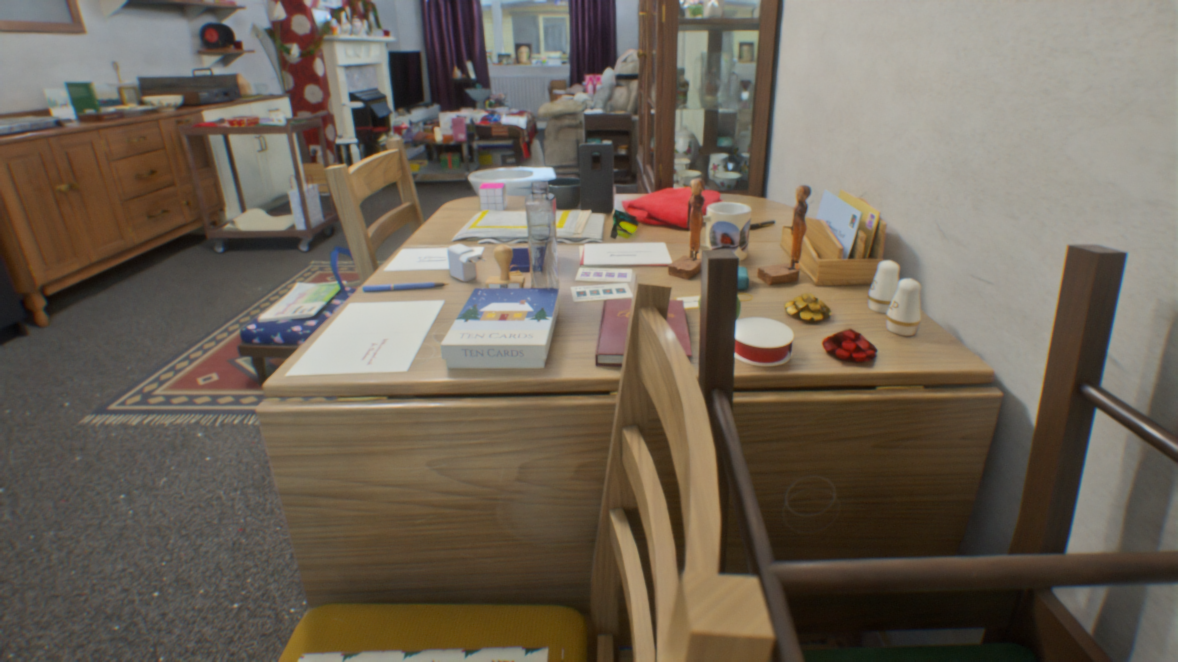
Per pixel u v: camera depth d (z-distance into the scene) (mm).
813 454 711
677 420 434
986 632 664
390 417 676
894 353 741
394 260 1070
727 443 456
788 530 753
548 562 761
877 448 711
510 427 686
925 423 700
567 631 677
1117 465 571
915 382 703
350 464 698
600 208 1365
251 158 3891
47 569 1307
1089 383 532
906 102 957
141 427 1796
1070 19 620
